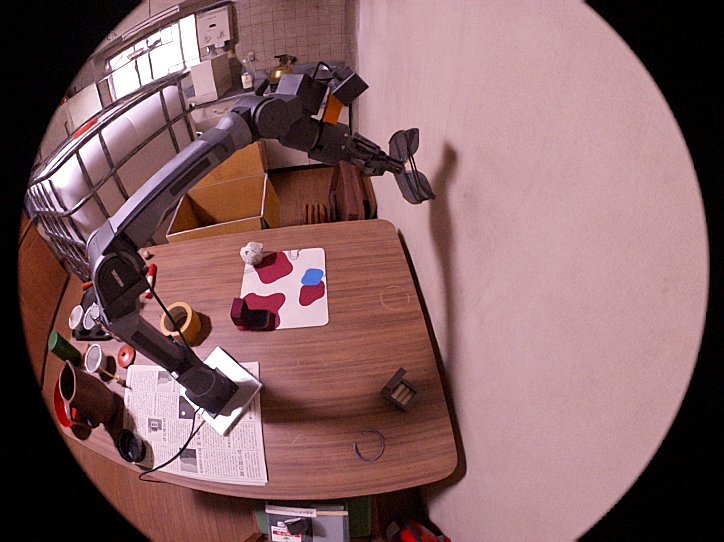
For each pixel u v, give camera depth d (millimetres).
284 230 863
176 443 436
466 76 352
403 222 882
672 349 94
